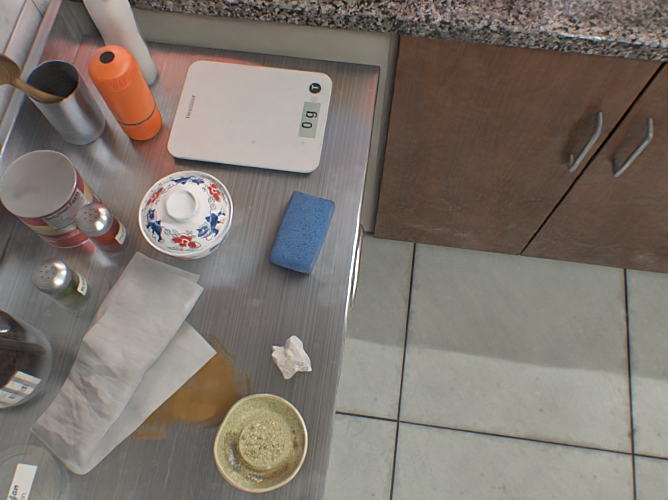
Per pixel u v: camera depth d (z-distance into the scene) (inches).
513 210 55.61
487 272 68.67
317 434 29.00
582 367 64.55
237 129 34.62
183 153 34.07
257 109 35.11
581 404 63.12
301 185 34.03
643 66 36.46
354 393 63.79
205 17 38.89
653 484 60.16
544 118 42.43
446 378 64.27
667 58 34.84
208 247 29.83
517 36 34.86
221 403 29.56
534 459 61.16
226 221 30.49
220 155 33.99
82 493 28.13
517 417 62.70
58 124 33.09
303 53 40.80
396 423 62.61
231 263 32.32
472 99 41.59
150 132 34.41
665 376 64.11
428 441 61.91
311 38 39.34
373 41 38.81
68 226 30.91
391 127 46.02
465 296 67.64
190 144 34.28
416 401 63.41
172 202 30.05
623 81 37.90
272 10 35.63
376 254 69.63
